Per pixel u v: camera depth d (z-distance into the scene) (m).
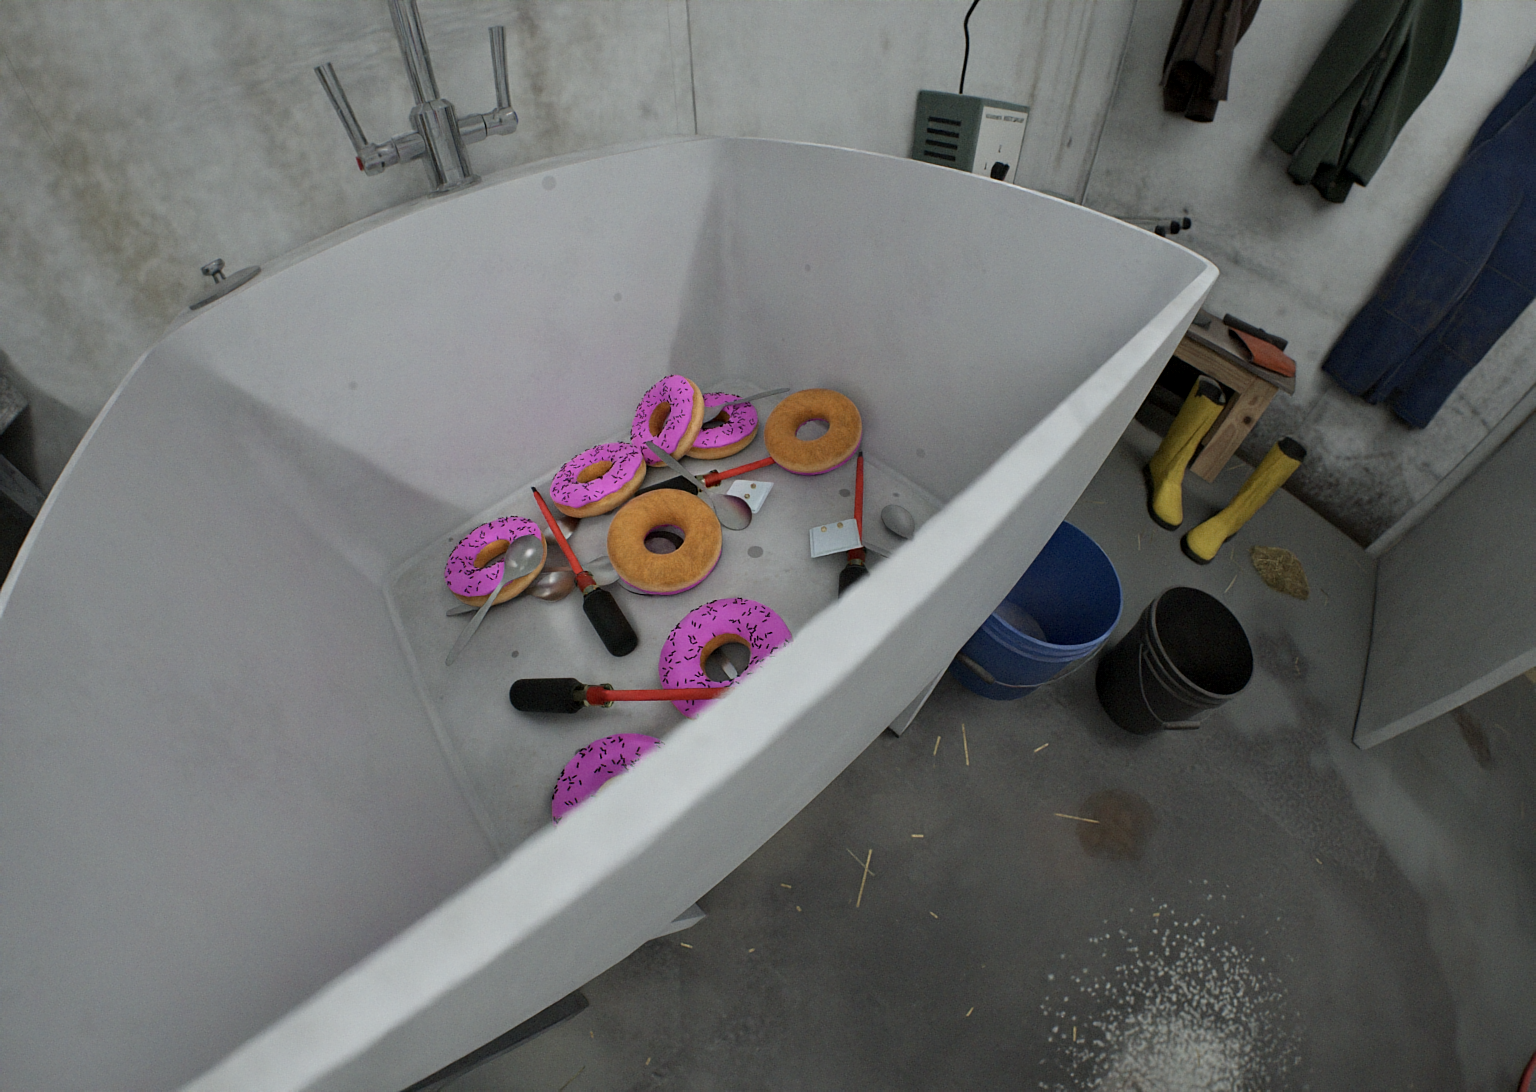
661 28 0.384
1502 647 0.469
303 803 0.154
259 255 0.279
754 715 0.056
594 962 0.130
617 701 0.371
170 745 0.103
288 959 0.095
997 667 0.825
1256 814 0.729
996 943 0.651
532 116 0.376
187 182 0.199
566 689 0.340
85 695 0.077
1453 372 0.704
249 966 0.080
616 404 0.544
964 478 0.462
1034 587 1.003
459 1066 0.290
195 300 0.219
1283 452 0.927
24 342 0.150
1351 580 1.103
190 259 0.234
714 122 0.511
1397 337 0.799
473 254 0.340
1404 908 0.530
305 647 0.233
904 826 0.787
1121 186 1.250
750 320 0.565
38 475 0.196
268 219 0.268
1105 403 0.099
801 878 0.735
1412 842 0.611
